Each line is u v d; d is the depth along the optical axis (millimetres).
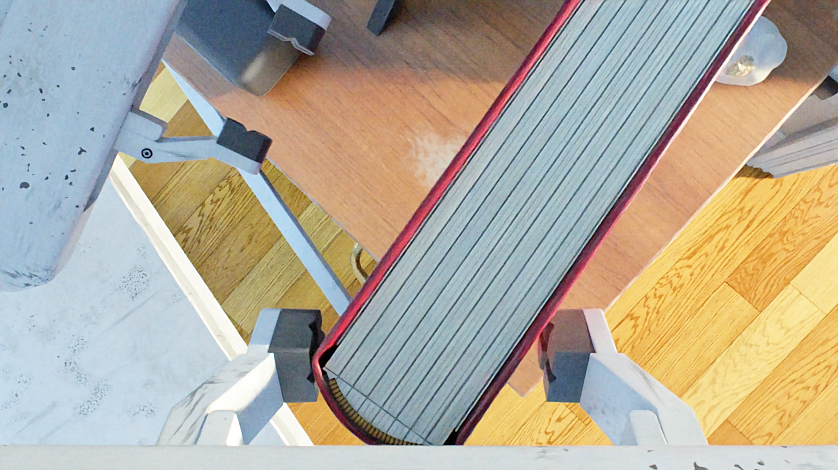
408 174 530
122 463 104
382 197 532
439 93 529
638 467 103
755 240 1060
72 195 192
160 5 187
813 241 1049
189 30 496
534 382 511
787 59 494
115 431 518
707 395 1062
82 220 207
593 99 144
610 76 145
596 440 1083
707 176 499
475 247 142
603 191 143
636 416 120
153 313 517
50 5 178
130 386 517
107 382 520
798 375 1045
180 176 1194
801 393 1044
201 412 121
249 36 488
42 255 193
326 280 943
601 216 145
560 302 138
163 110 1203
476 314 141
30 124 183
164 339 515
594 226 145
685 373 1068
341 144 538
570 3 143
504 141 146
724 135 499
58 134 186
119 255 522
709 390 1062
